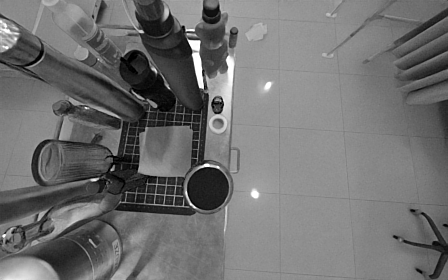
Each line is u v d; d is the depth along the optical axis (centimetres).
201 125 39.2
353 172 121.4
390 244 112.2
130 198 35.9
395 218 115.4
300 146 124.9
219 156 38.1
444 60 82.1
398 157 123.7
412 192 118.9
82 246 27.0
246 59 139.1
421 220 115.3
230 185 20.2
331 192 118.6
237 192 118.2
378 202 117.4
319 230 113.6
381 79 136.2
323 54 139.1
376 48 141.9
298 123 128.4
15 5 84.2
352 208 116.5
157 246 34.4
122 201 35.8
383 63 139.1
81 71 21.2
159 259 33.9
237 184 119.2
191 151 37.7
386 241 112.5
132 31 49.2
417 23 98.5
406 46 98.9
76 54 25.3
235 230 113.3
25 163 121.3
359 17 148.0
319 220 114.9
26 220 113.8
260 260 109.8
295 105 131.3
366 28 145.8
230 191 20.1
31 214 24.5
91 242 28.5
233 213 115.4
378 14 97.7
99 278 27.2
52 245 25.0
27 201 23.3
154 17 14.7
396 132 127.5
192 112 39.8
